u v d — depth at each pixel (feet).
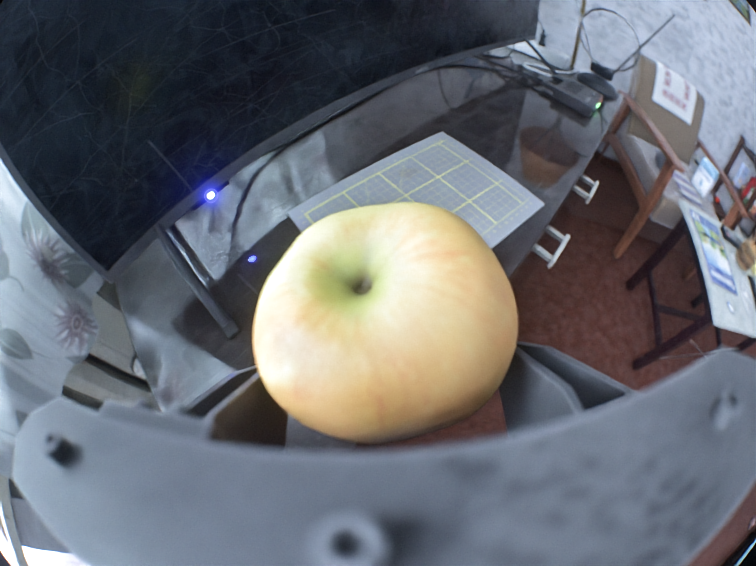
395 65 1.113
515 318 0.207
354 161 1.241
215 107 0.732
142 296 0.992
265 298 0.230
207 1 0.462
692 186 2.522
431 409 0.185
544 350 0.243
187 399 0.785
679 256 3.408
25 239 0.657
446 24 1.103
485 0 1.110
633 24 2.011
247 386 0.229
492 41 1.417
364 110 1.463
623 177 4.402
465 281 0.189
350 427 0.189
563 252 3.644
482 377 0.186
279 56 0.759
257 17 0.605
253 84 0.770
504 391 0.277
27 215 0.642
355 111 1.465
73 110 0.378
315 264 0.239
